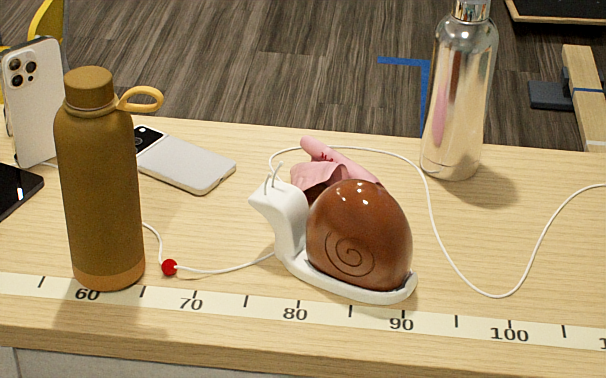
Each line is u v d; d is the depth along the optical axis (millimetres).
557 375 850
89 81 810
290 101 3033
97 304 906
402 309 914
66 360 909
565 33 3491
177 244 983
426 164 1092
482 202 1059
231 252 975
